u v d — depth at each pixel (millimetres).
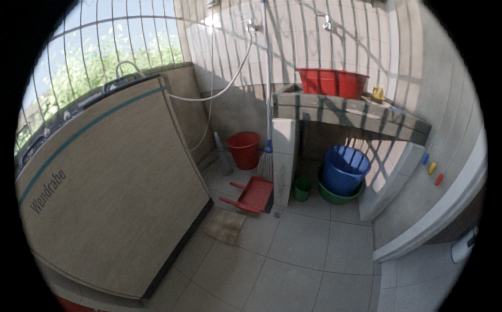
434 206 130
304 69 410
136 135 327
